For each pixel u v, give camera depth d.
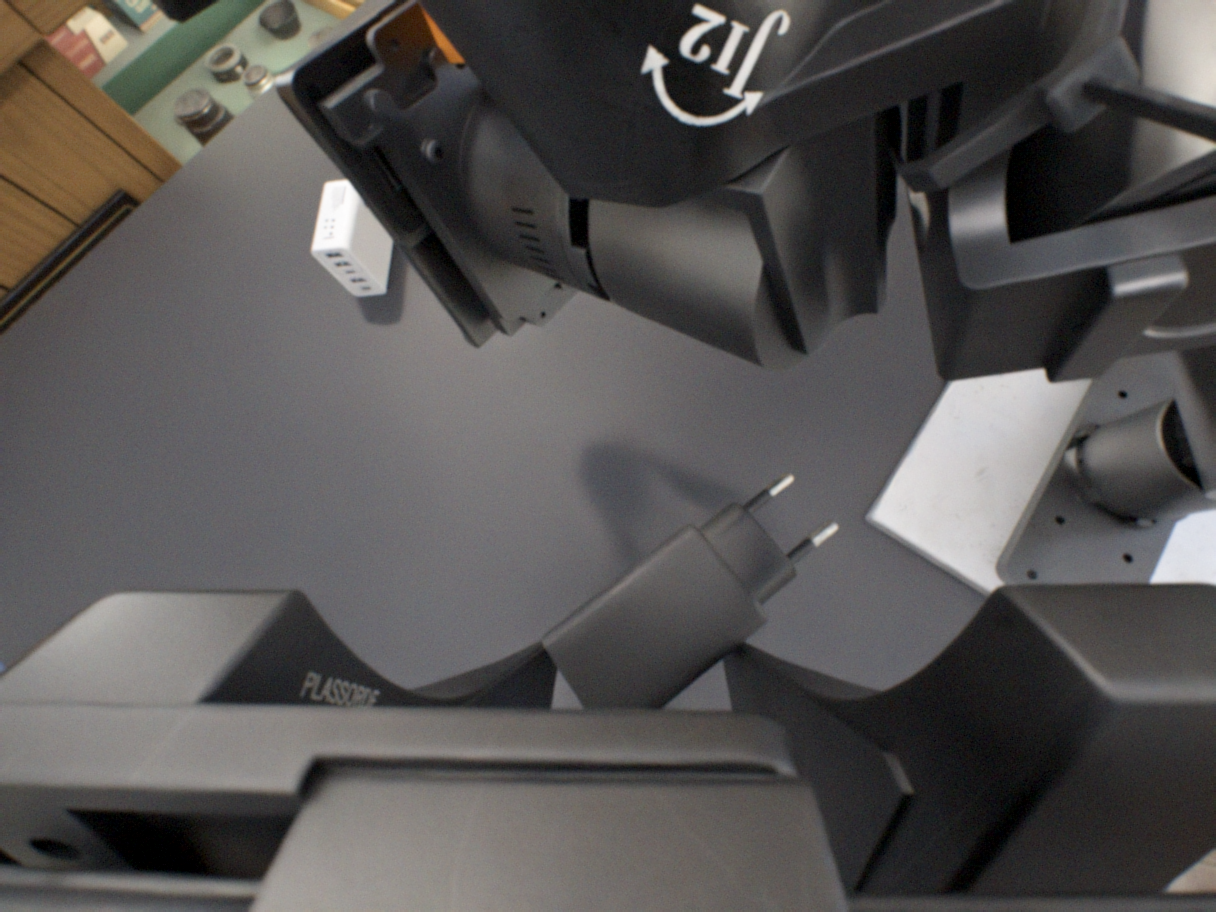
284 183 0.478
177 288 0.453
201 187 0.490
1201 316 0.078
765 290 0.091
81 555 0.382
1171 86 0.060
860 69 0.057
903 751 0.054
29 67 0.426
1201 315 0.078
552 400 0.377
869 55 0.056
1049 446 0.314
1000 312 0.077
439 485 0.366
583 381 0.379
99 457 0.407
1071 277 0.068
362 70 0.129
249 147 0.500
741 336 0.100
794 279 0.089
